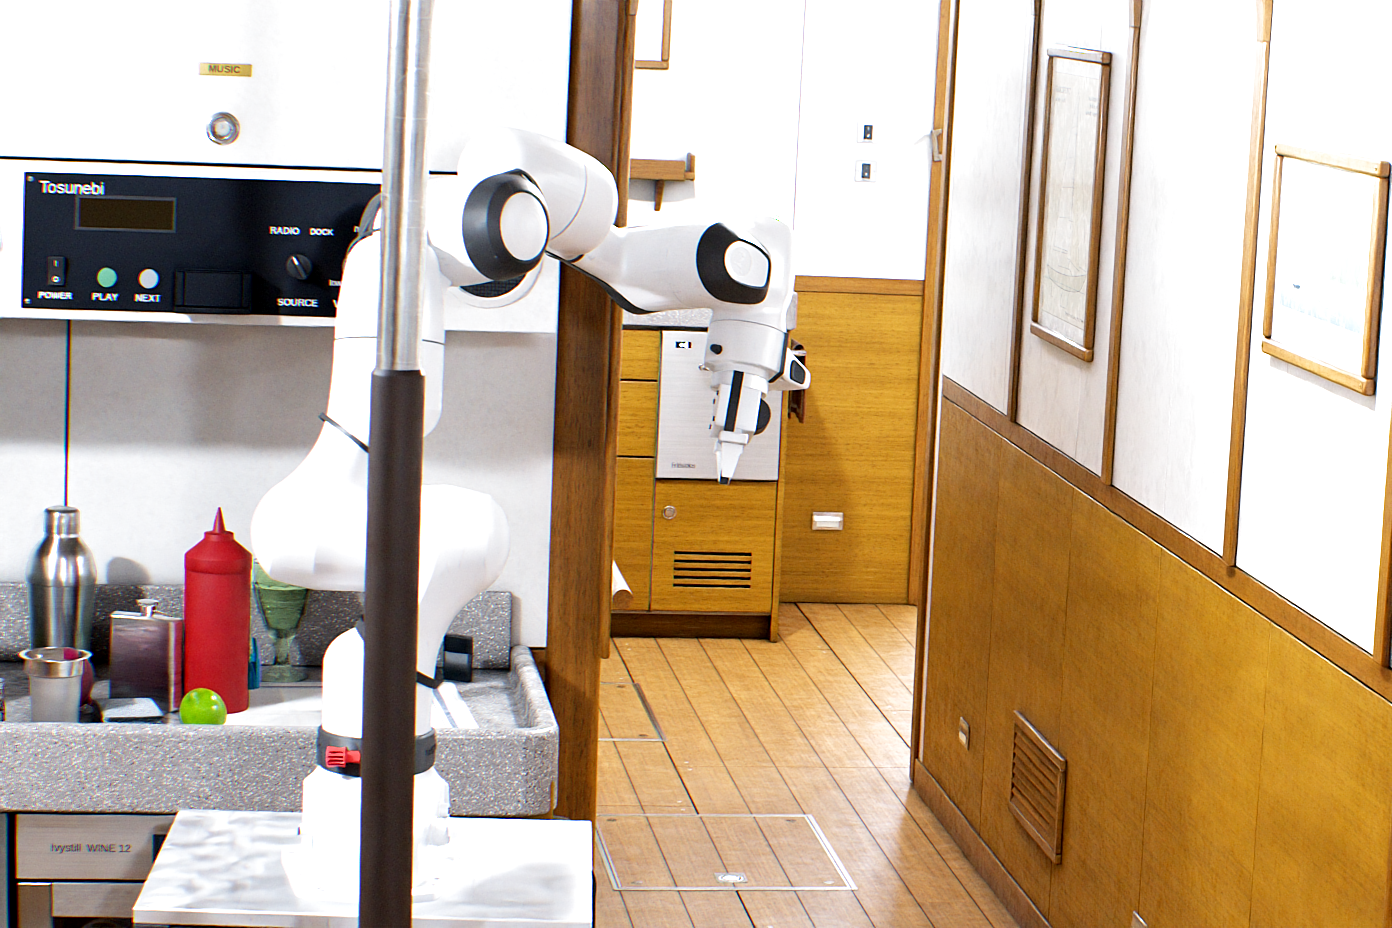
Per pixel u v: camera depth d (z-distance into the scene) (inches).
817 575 386.73
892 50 379.53
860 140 380.07
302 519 129.30
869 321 383.72
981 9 283.81
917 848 281.94
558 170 137.69
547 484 168.07
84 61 146.98
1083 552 244.65
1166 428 223.41
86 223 147.91
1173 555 221.13
